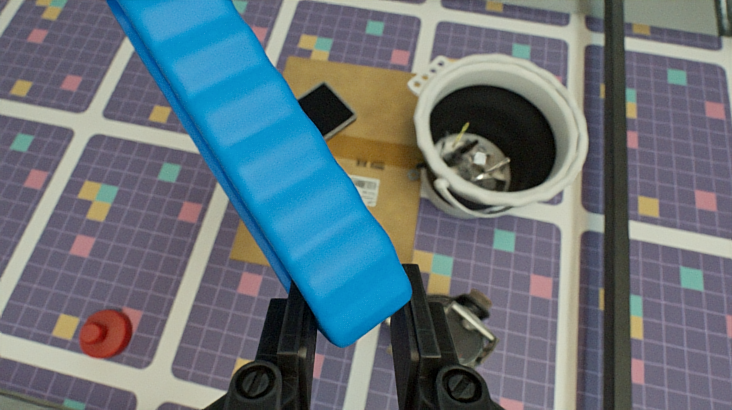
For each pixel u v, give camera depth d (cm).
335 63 78.3
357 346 60.5
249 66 10.2
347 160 70.9
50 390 59.1
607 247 58.0
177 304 63.1
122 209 68.9
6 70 79.8
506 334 60.7
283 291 63.5
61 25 83.6
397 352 12.2
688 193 68.0
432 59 78.7
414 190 68.7
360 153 71.3
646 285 62.8
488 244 65.6
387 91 75.8
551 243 65.4
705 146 71.0
